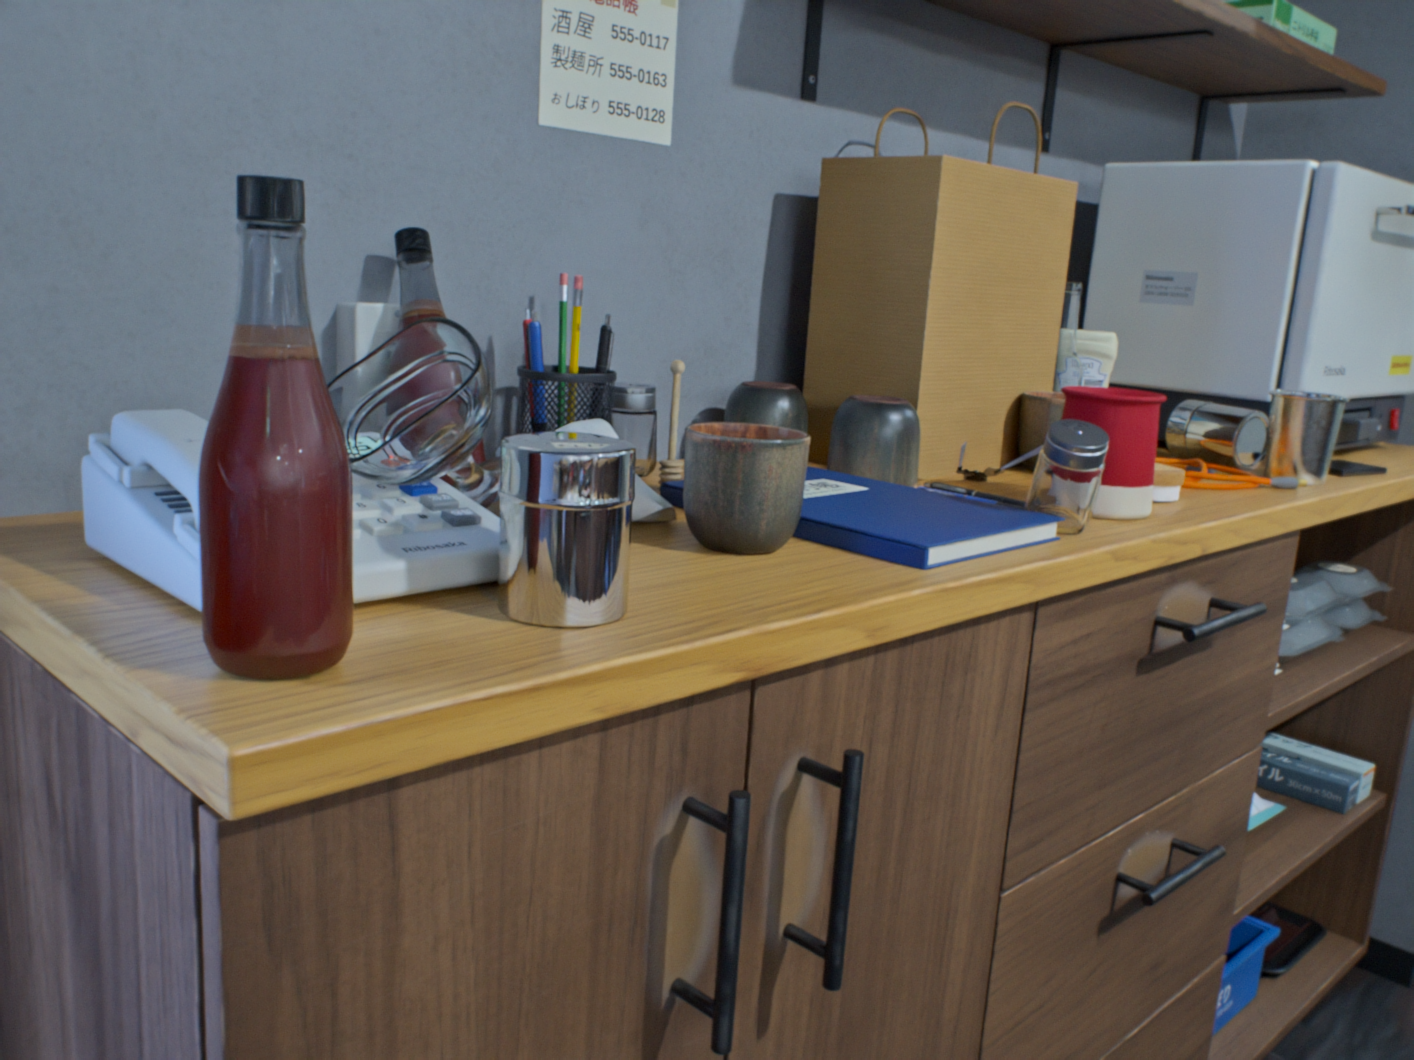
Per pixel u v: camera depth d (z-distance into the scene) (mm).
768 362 1270
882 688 767
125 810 535
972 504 961
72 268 787
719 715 662
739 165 1185
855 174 1160
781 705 698
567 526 610
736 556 806
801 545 852
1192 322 1477
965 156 1439
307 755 471
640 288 1128
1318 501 1223
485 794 557
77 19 761
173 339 841
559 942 610
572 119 1035
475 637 599
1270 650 1255
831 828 759
